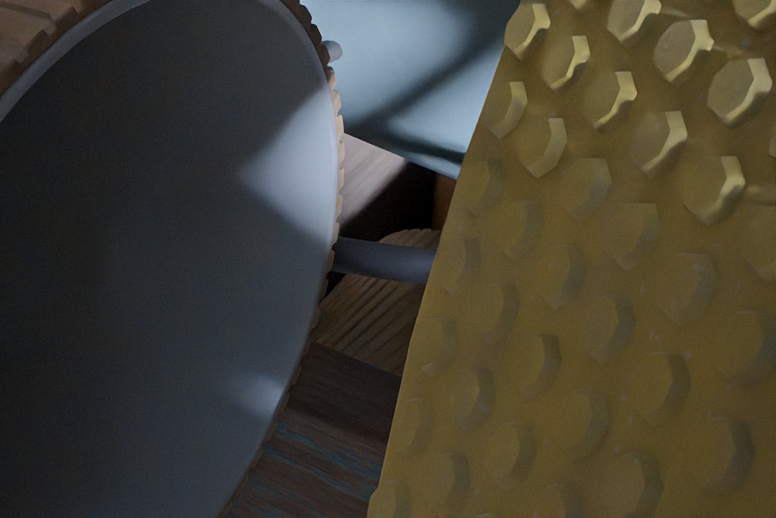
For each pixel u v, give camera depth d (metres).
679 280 0.061
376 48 0.386
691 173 0.062
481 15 0.361
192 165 0.246
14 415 0.249
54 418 0.249
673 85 0.066
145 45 0.232
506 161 0.075
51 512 0.237
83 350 0.254
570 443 0.063
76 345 0.255
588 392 0.064
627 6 0.069
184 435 0.246
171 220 0.251
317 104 0.226
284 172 0.239
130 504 0.239
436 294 0.077
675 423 0.059
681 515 0.058
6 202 0.262
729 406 0.057
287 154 0.237
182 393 0.248
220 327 0.249
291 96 0.227
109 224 0.255
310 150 0.234
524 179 0.073
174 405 0.248
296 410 0.305
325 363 0.315
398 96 0.390
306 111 0.229
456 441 0.072
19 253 0.261
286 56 0.219
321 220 0.240
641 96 0.068
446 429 0.073
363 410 0.304
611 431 0.062
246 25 0.214
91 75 0.244
